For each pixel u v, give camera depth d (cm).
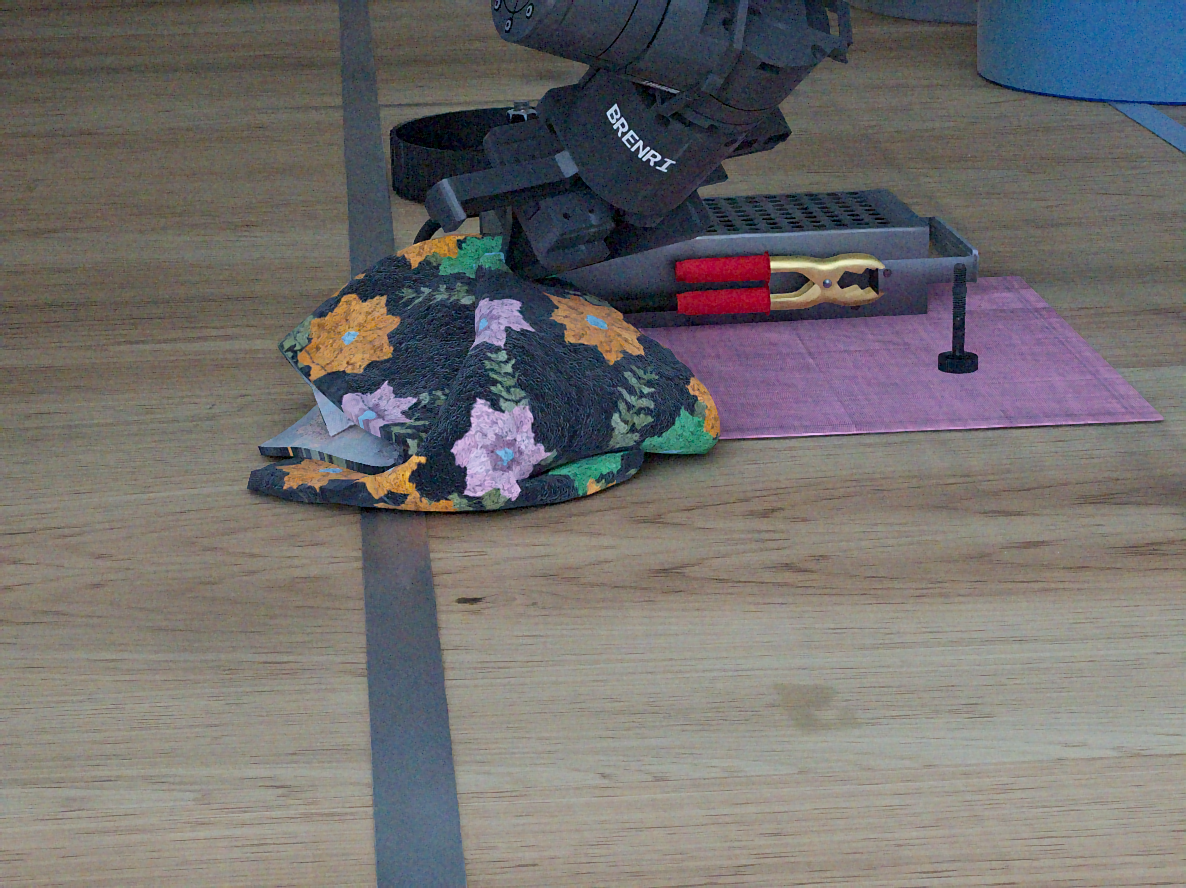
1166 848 77.7
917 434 115.7
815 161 170.5
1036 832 78.9
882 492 108.5
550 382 107.1
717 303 130.8
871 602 96.8
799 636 93.8
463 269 115.6
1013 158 170.3
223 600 98.2
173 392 123.8
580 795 81.8
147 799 82.1
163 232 154.8
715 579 99.3
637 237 111.5
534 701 88.8
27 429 118.7
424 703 88.5
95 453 115.2
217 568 101.4
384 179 167.0
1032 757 83.9
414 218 157.1
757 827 79.5
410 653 92.6
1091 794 81.3
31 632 95.5
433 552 102.7
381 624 95.3
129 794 82.5
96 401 122.7
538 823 80.0
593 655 92.5
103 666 92.3
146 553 103.1
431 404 109.1
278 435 114.5
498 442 104.9
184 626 95.8
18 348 131.5
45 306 139.2
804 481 110.0
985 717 86.9
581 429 107.3
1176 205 156.8
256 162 173.3
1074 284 139.8
